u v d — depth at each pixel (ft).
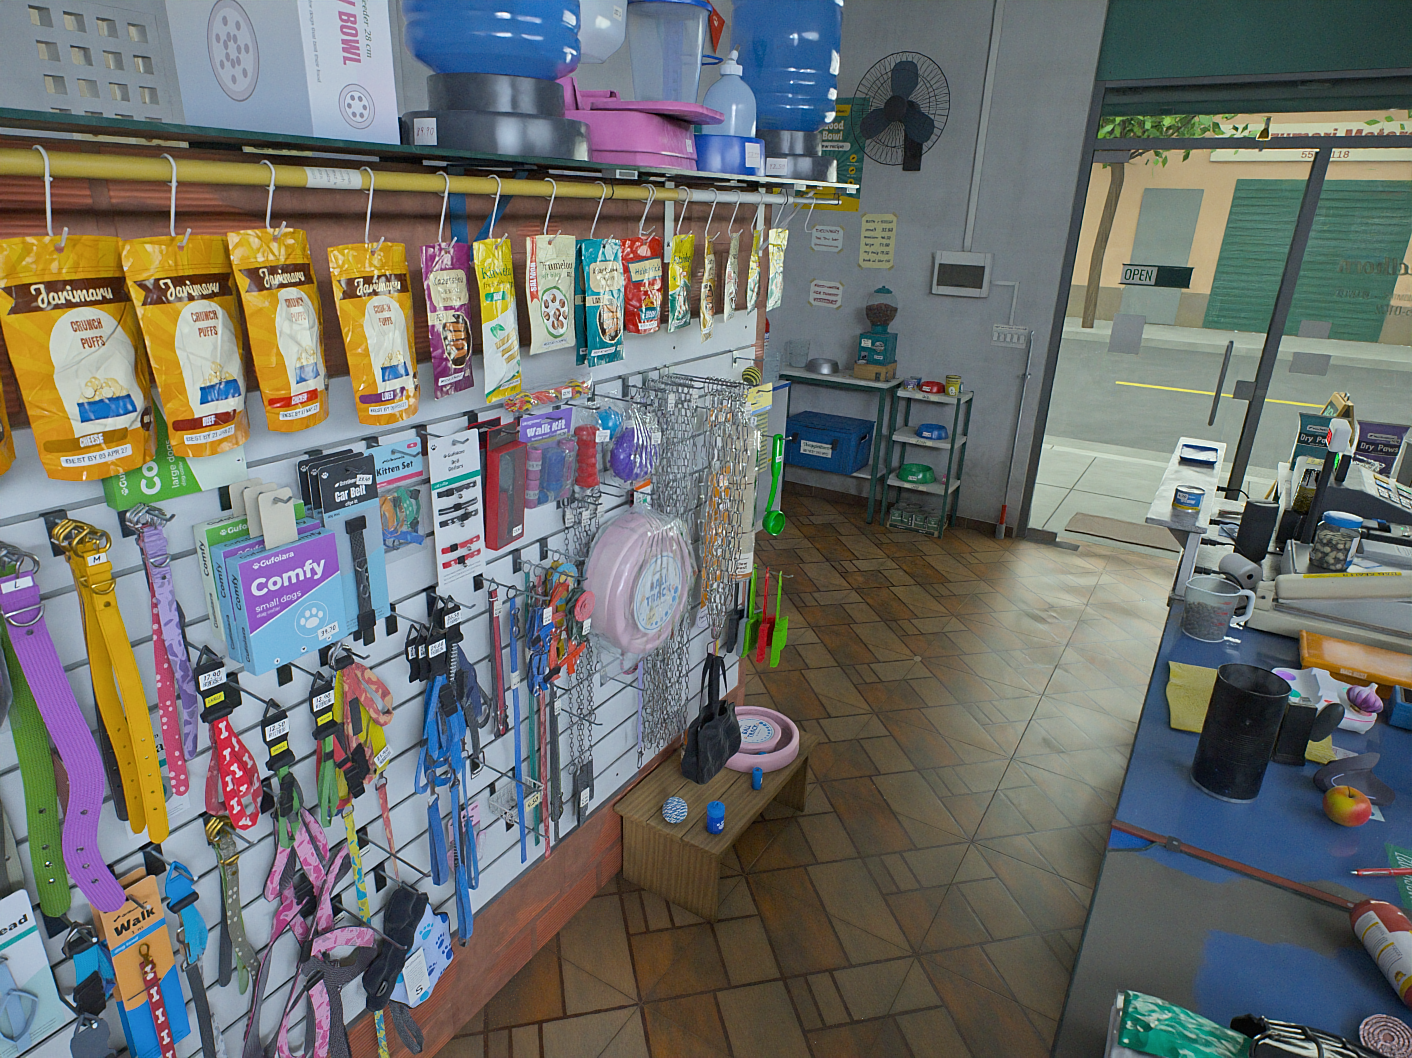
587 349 5.110
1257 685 4.668
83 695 3.608
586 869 7.614
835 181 7.161
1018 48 14.415
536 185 4.407
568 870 7.355
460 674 5.216
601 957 7.205
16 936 3.316
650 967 7.128
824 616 13.306
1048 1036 6.664
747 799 7.834
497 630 5.505
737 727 7.823
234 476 3.842
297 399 3.469
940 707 10.984
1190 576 7.059
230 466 3.816
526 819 6.448
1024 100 14.581
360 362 3.706
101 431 2.919
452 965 6.285
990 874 8.255
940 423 16.899
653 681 7.631
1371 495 7.856
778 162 6.818
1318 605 6.688
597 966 7.120
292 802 4.135
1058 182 14.656
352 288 3.639
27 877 3.578
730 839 7.341
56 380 2.773
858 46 15.733
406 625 5.031
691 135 5.606
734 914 7.684
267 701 4.016
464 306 4.208
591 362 5.055
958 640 12.711
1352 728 5.255
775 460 7.665
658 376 6.691
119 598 3.646
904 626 13.078
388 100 3.682
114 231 3.472
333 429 4.343
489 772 5.962
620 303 5.177
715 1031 6.602
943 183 15.624
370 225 4.435
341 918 5.077
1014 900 7.956
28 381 2.711
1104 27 13.842
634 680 7.439
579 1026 6.605
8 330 2.630
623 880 8.022
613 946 7.314
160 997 3.968
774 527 8.003
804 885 8.038
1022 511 16.706
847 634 12.772
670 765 8.267
